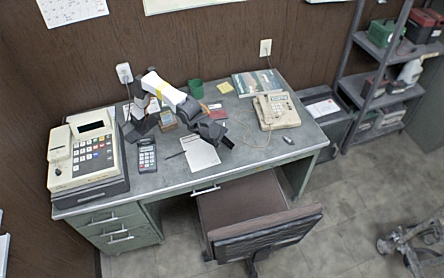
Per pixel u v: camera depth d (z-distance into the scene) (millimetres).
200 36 1411
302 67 1817
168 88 953
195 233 1737
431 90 1935
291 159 1327
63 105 1419
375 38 1563
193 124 925
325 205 1855
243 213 1355
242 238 861
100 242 1347
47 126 1364
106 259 1602
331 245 1655
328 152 2004
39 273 912
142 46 1341
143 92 1026
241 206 1384
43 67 1220
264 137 1325
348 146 2069
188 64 1515
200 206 1392
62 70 1272
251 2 1355
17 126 1050
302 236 1096
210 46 1476
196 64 1533
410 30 1616
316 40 1679
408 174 1999
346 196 1896
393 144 2215
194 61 1514
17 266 794
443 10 1634
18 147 1024
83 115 1129
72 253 1255
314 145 1288
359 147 2203
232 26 1427
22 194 968
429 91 1957
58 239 1159
